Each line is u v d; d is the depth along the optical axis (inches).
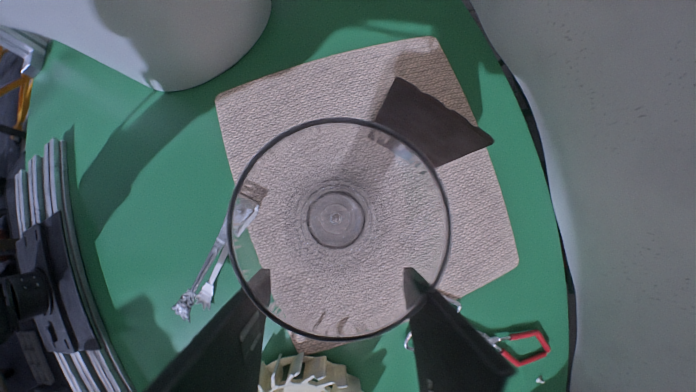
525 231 10.39
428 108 5.65
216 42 7.90
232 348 2.33
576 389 9.28
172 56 7.05
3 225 31.71
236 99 9.86
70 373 6.98
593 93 6.89
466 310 9.96
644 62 4.07
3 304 3.72
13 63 34.83
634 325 6.02
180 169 9.66
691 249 3.33
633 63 4.53
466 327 2.15
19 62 35.16
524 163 10.64
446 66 10.56
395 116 6.98
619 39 4.66
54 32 3.19
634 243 6.02
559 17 6.62
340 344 9.39
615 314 7.35
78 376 7.48
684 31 2.22
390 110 6.80
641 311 5.71
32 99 9.07
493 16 9.99
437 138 6.80
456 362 2.06
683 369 2.89
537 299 10.20
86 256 8.93
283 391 8.22
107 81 9.66
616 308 7.31
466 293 9.85
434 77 10.47
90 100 9.51
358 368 9.50
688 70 2.57
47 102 9.21
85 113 9.44
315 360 8.83
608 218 7.27
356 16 10.67
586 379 8.57
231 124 9.77
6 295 4.25
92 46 4.58
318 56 10.38
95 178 9.29
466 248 9.99
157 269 9.26
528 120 42.29
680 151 3.50
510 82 42.67
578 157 8.53
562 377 9.98
